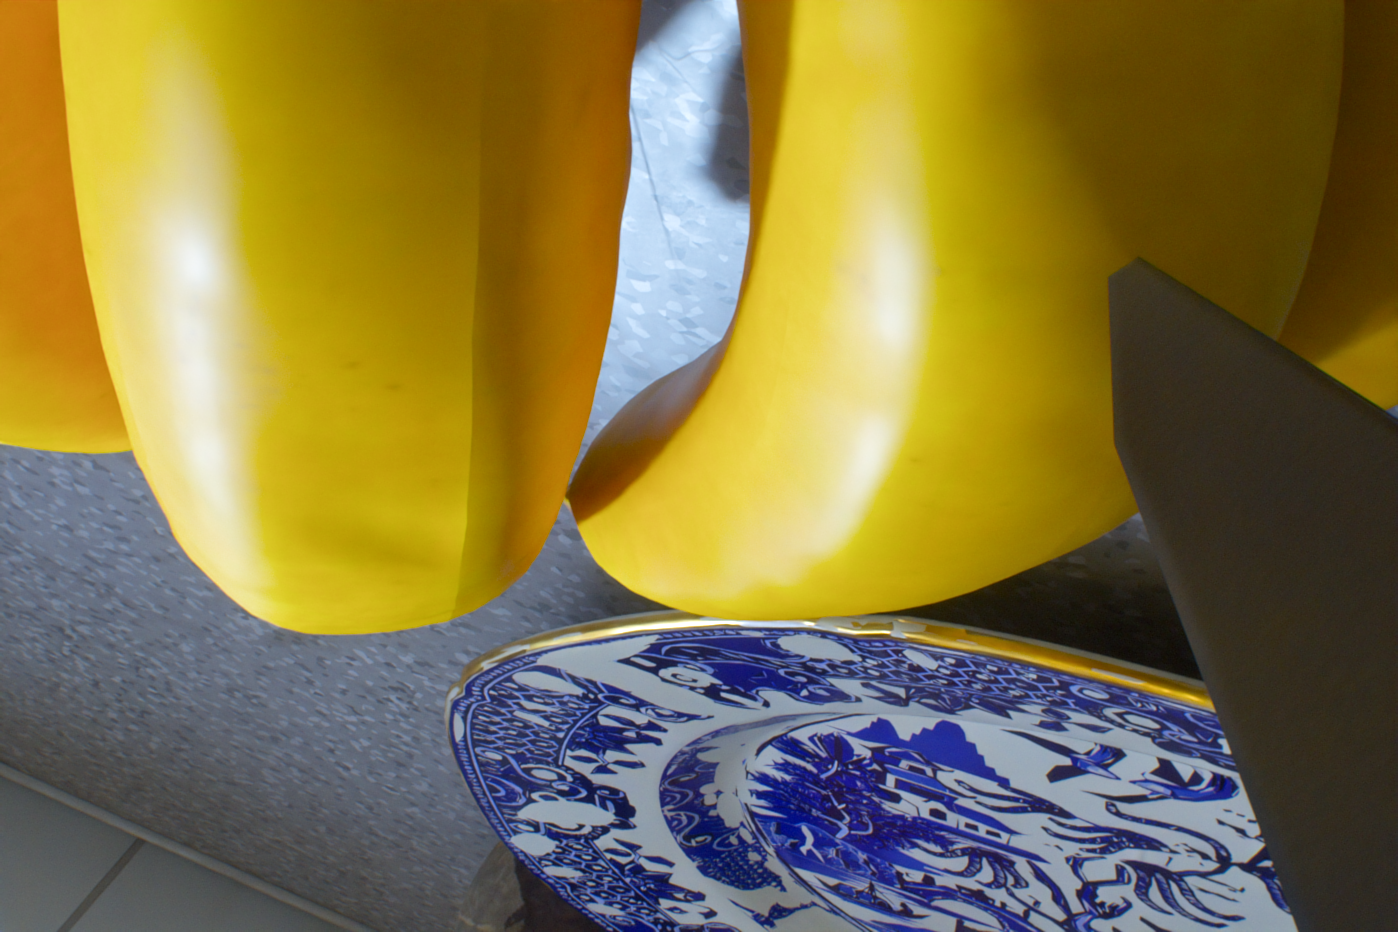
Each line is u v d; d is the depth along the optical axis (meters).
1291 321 0.172
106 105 0.125
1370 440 0.059
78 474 0.403
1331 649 0.052
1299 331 0.173
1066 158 0.124
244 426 0.143
